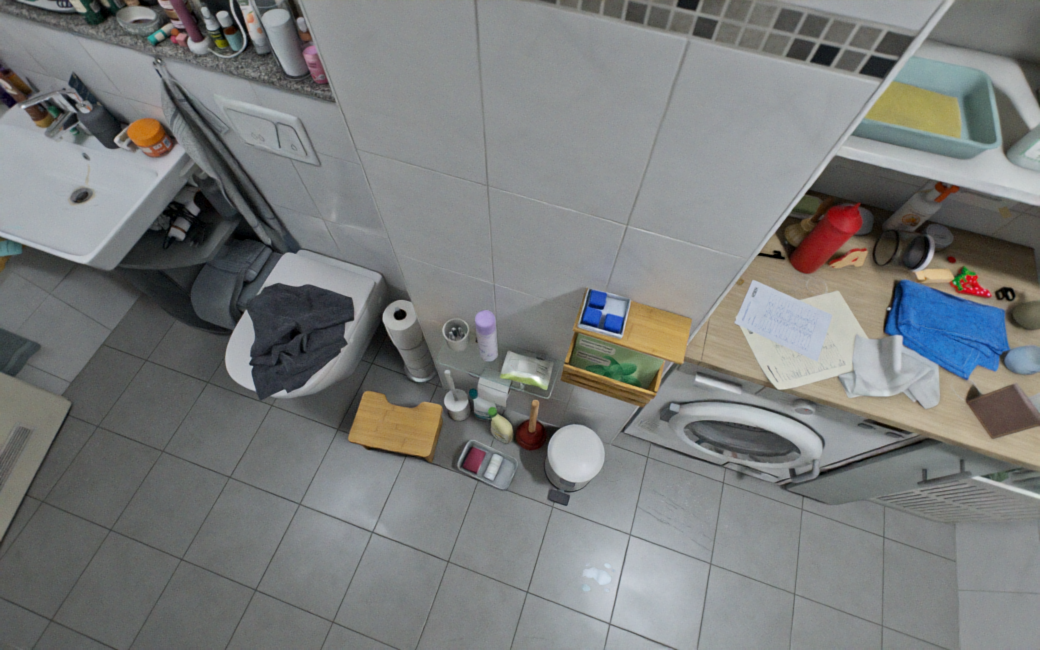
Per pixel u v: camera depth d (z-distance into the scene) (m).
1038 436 1.146
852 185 1.403
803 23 0.503
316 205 1.597
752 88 0.577
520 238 0.987
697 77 0.587
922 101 0.953
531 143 0.762
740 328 1.253
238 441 1.994
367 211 1.526
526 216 0.920
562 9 0.571
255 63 1.154
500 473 1.956
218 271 1.854
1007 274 1.340
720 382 1.330
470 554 1.830
